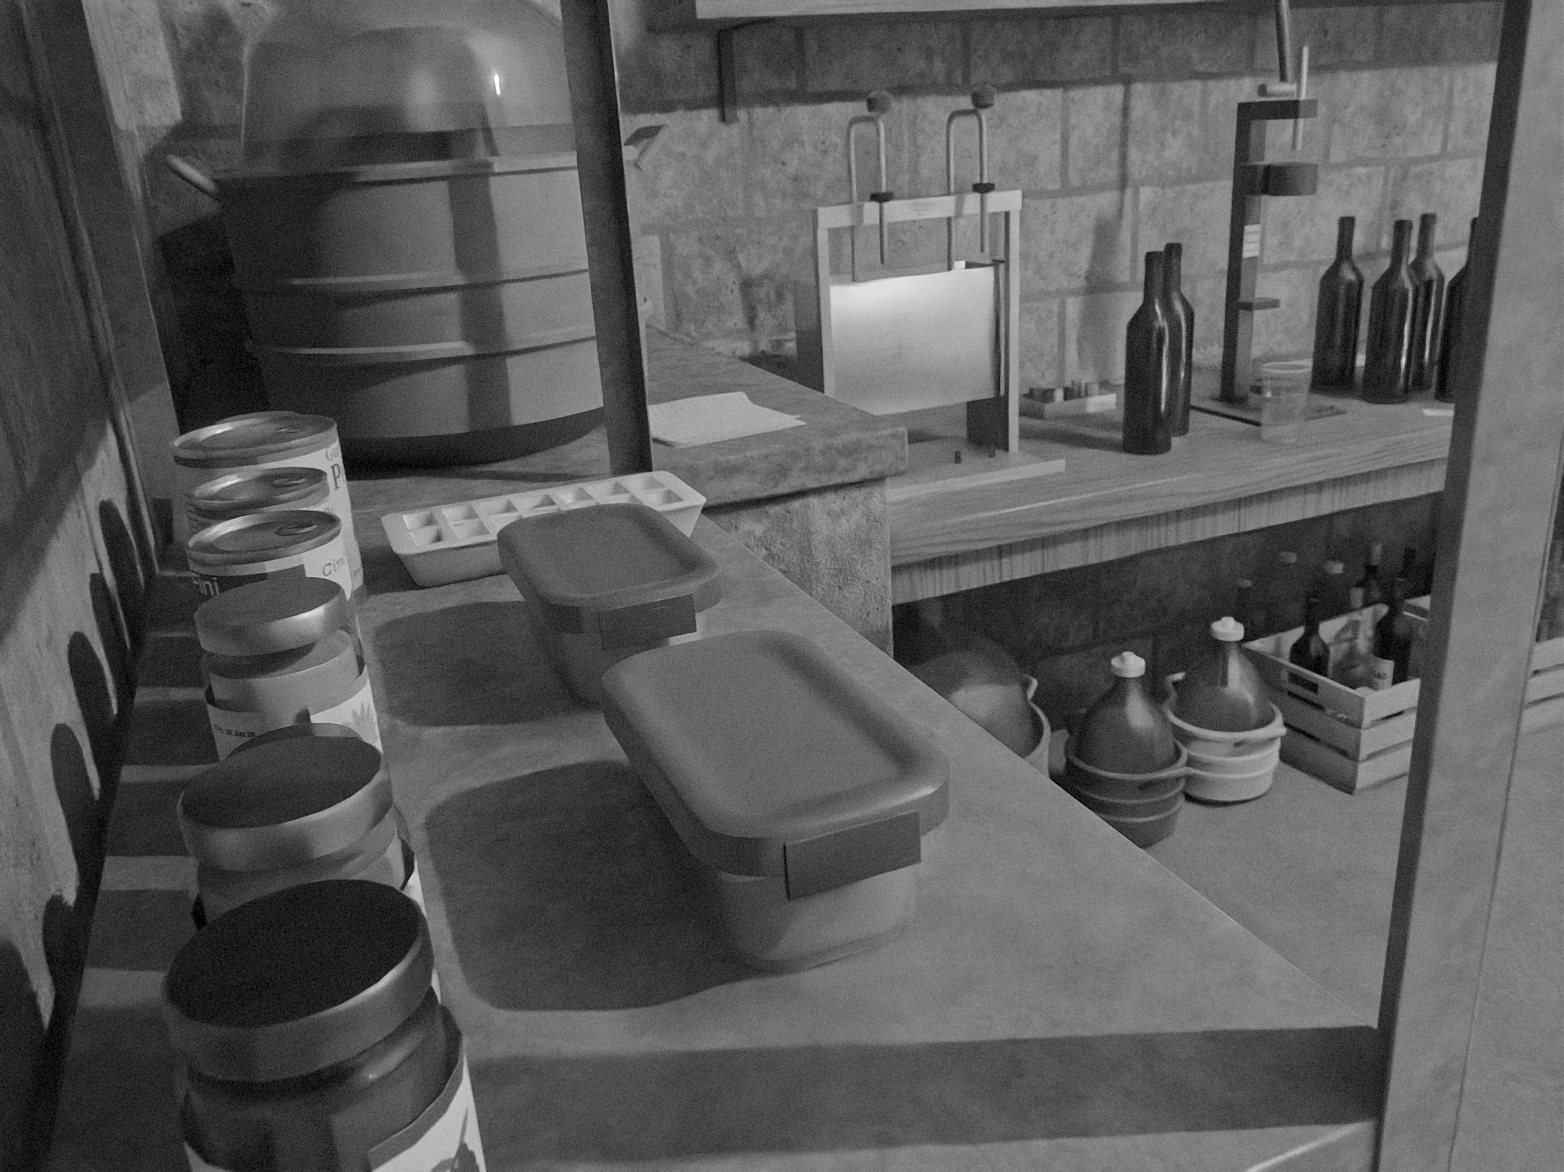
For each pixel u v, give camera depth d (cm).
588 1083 40.0
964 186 223.0
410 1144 29.5
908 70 212.8
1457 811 33.5
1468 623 31.5
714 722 49.4
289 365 116.3
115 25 169.0
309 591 54.5
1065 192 231.0
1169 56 230.9
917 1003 42.7
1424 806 33.0
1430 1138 37.7
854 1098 38.7
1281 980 42.7
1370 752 234.1
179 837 56.1
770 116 206.2
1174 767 218.1
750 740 47.8
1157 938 45.2
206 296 182.7
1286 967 43.3
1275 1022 40.8
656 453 121.8
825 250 175.8
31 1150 41.2
